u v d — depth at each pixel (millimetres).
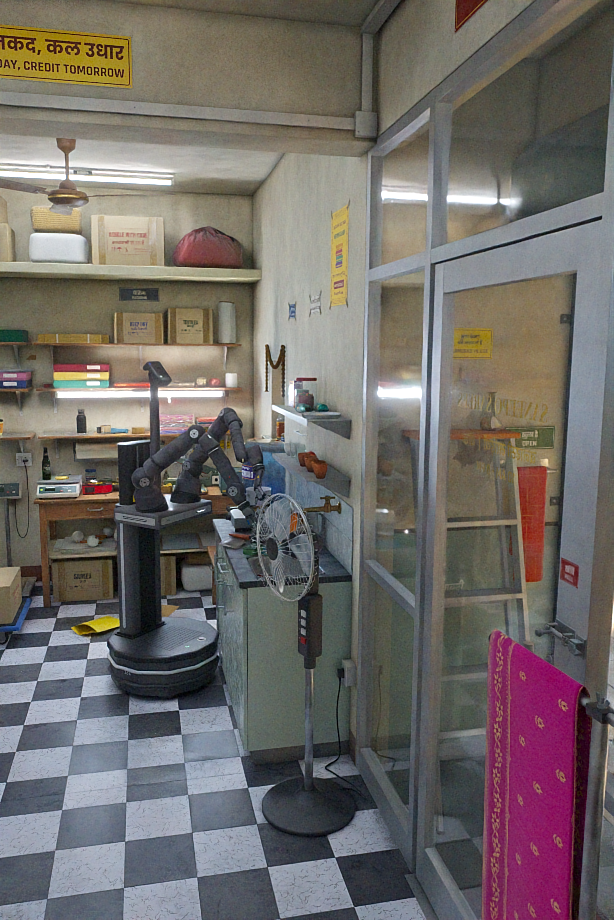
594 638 1560
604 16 2612
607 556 1537
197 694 4008
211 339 5648
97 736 3570
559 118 2904
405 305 3065
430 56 2289
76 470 5840
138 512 3837
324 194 3615
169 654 3898
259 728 3314
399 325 3072
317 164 3738
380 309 2998
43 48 2531
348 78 2765
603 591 1547
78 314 5673
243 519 4039
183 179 5270
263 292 5443
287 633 3276
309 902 2513
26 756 3391
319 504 3855
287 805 2975
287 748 3358
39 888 2568
